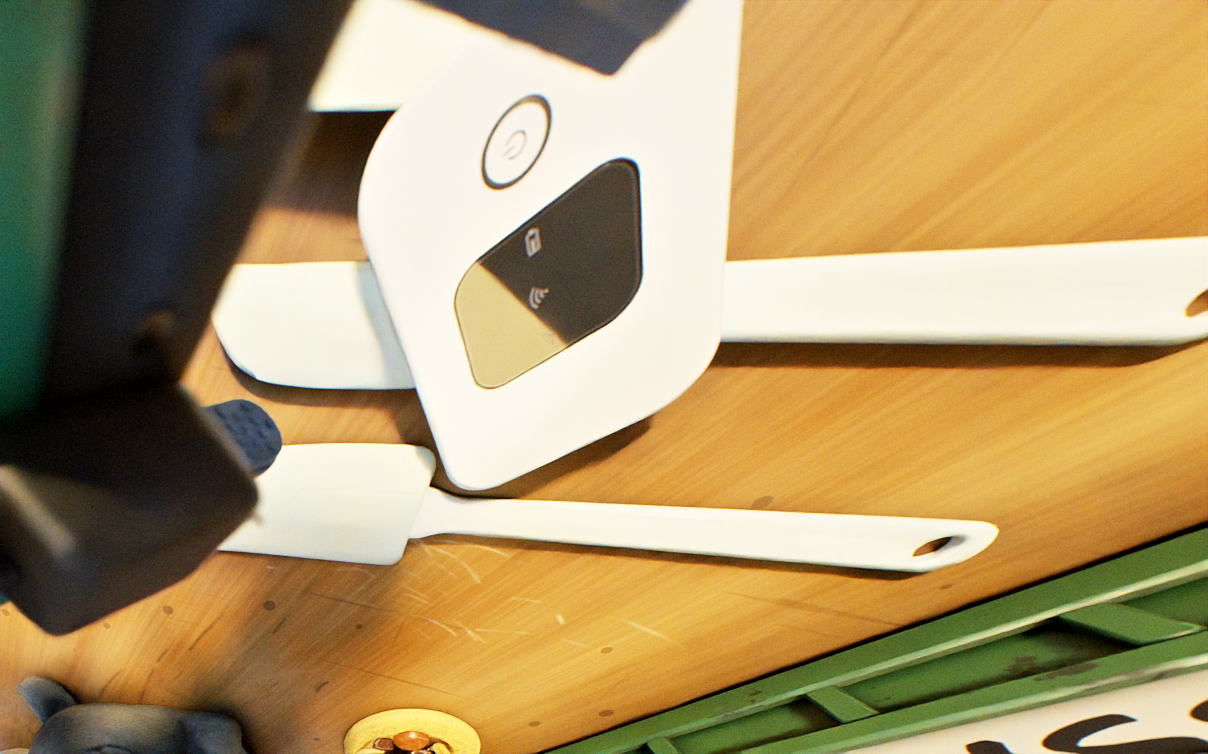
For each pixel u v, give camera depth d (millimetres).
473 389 123
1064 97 81
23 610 54
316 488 163
